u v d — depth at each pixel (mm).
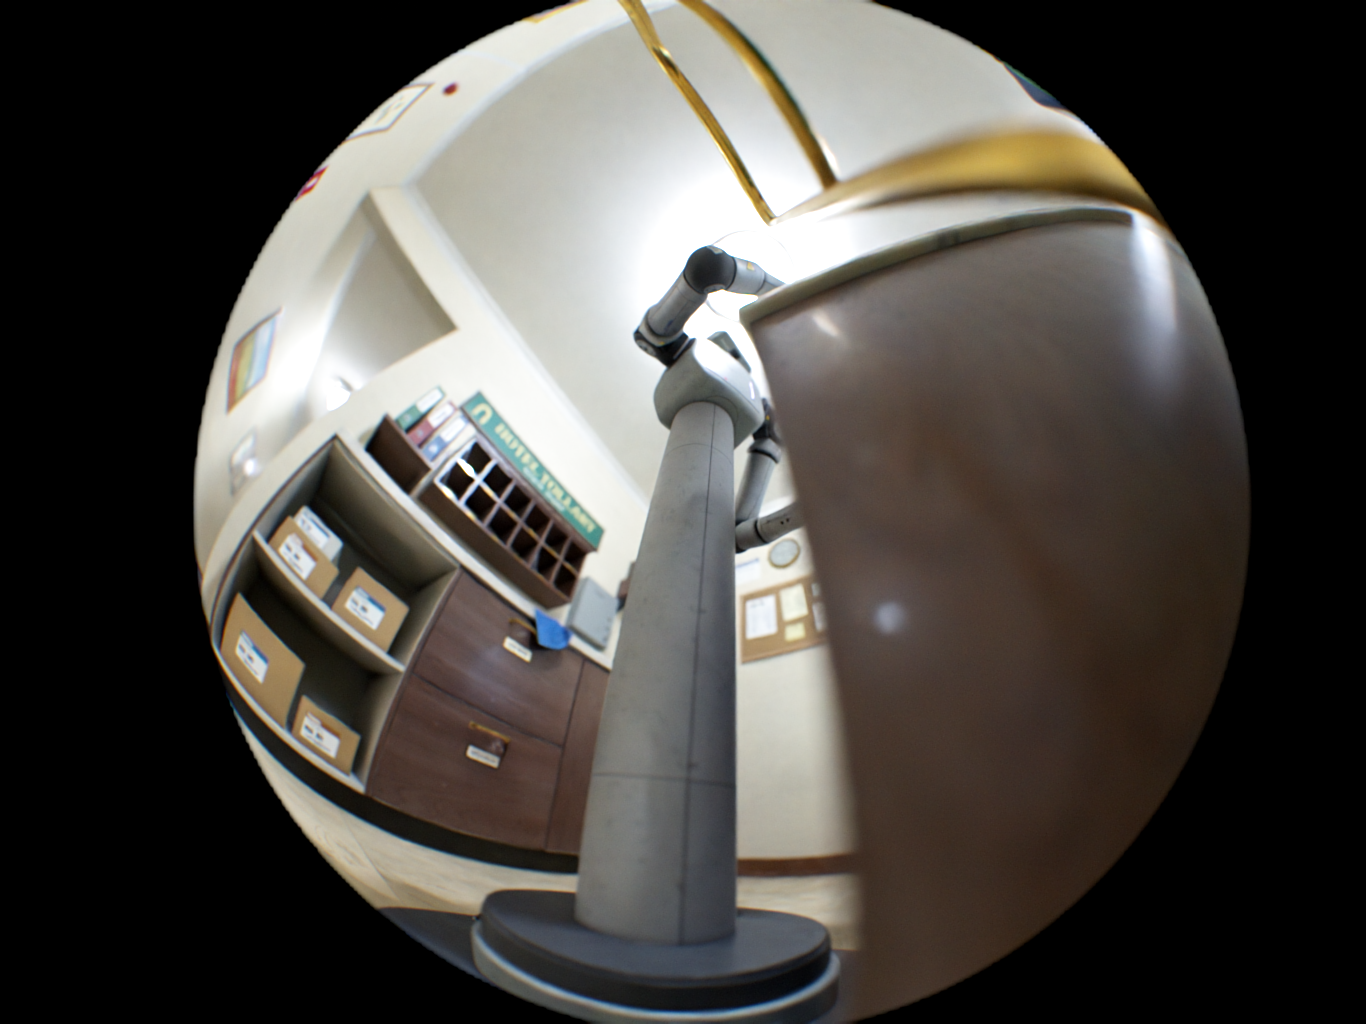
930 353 173
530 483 1998
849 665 88
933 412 140
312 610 532
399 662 731
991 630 73
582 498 2450
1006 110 826
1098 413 89
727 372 873
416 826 485
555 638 1186
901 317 225
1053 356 121
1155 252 108
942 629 81
